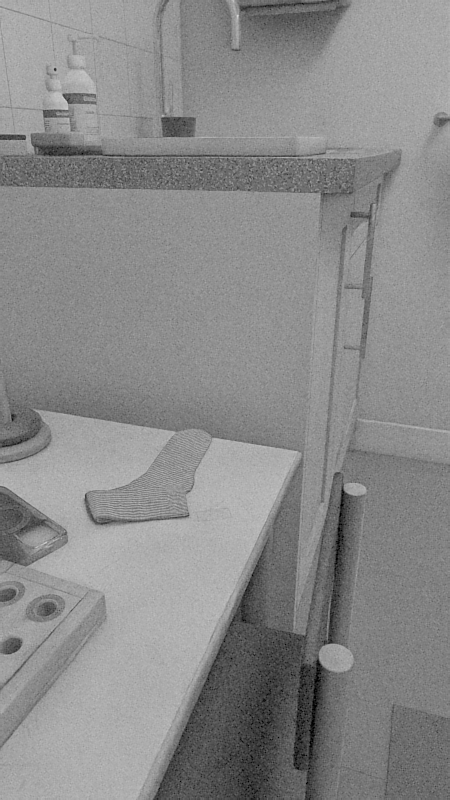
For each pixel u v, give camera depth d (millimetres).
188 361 889
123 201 822
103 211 839
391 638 1183
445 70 1432
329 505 627
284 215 756
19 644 477
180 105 1649
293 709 698
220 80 1613
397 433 1835
